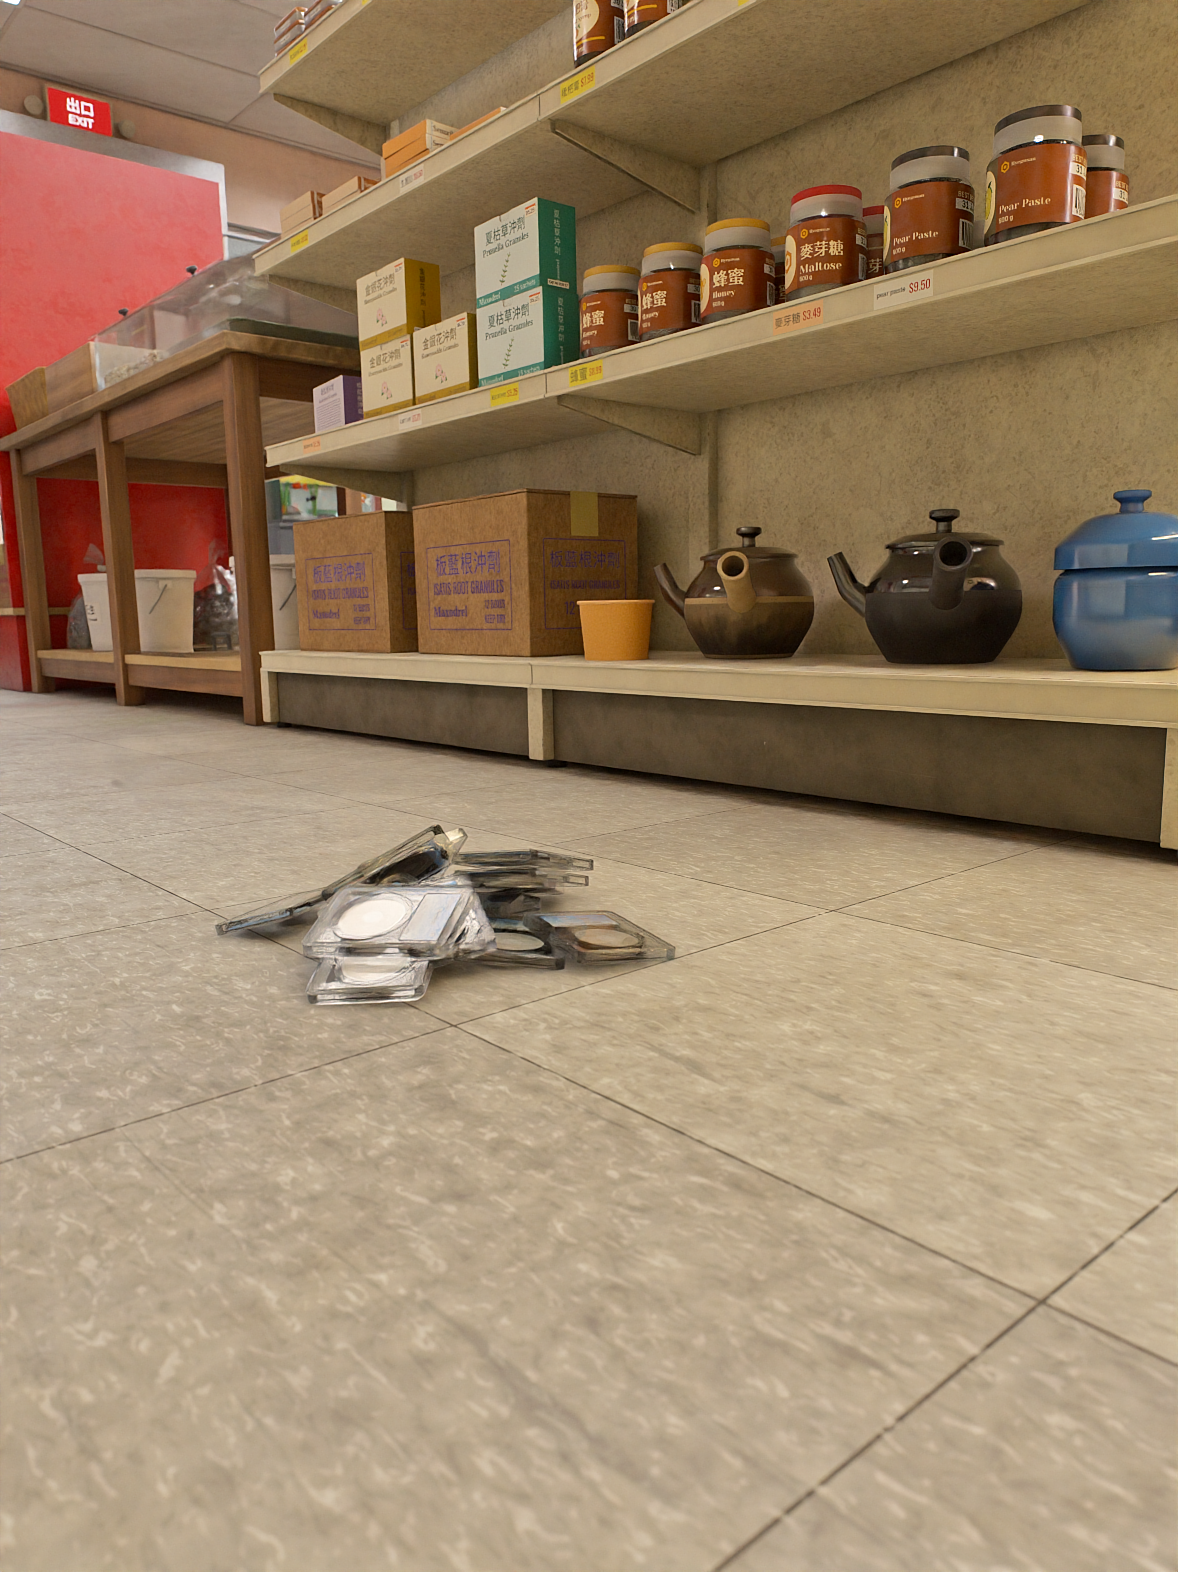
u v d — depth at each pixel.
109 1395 0.297
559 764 1.466
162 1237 0.372
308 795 1.279
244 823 1.114
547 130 1.395
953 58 1.231
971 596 1.116
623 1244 0.362
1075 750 0.930
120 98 5.869
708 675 1.204
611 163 1.438
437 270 1.657
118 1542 0.249
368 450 1.870
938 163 1.008
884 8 1.125
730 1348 0.310
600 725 1.378
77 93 5.712
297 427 2.823
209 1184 0.406
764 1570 0.239
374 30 1.732
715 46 1.195
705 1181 0.401
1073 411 1.201
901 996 0.586
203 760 1.611
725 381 1.357
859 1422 0.281
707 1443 0.275
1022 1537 0.246
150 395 2.339
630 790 1.270
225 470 3.473
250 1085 0.491
